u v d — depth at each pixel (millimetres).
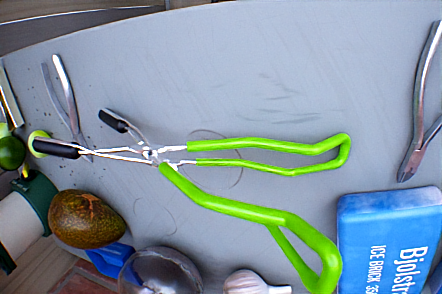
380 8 165
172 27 203
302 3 176
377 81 181
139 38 212
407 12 161
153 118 235
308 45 185
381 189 208
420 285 195
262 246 258
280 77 197
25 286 311
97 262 331
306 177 219
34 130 297
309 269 103
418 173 196
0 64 280
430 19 158
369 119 192
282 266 264
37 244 425
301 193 226
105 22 721
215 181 242
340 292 218
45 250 413
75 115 255
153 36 209
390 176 202
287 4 179
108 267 341
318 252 91
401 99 181
